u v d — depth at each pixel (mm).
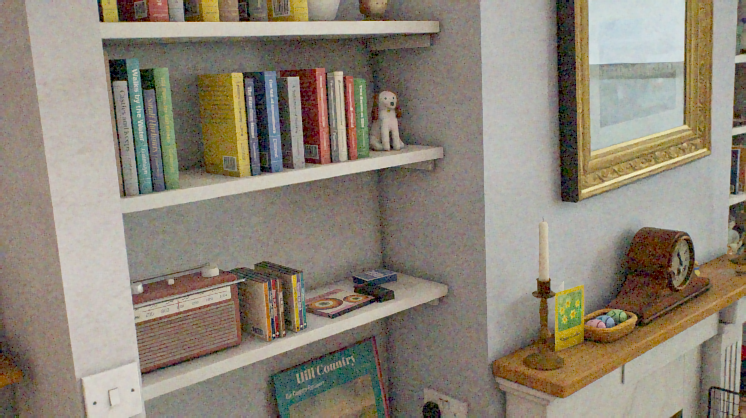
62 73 1066
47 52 1049
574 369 1732
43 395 1270
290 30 1459
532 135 1814
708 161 2464
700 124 2321
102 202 1125
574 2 1782
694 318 2055
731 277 2353
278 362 1831
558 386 1665
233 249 1709
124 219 1528
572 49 1807
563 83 1846
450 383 1907
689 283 2142
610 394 2056
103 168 1121
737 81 3339
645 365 2155
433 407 1929
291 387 1833
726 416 2496
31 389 1319
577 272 2015
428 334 1938
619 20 1986
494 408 1835
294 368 1849
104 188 1125
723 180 2557
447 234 1827
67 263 1101
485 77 1676
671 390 2422
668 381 2400
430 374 1957
